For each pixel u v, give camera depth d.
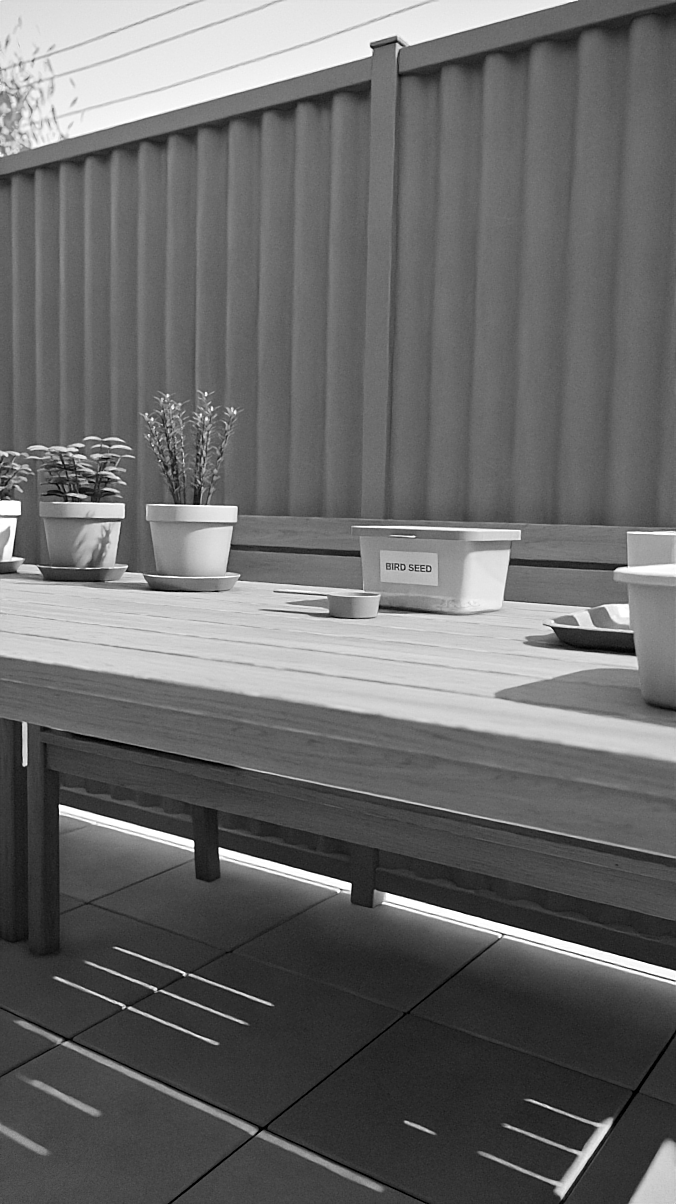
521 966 1.931
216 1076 1.534
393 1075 1.548
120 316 2.517
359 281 2.146
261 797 1.608
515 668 0.817
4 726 1.947
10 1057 1.573
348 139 2.121
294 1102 1.481
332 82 2.109
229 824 2.429
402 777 0.676
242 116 2.262
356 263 2.147
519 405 1.939
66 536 1.606
